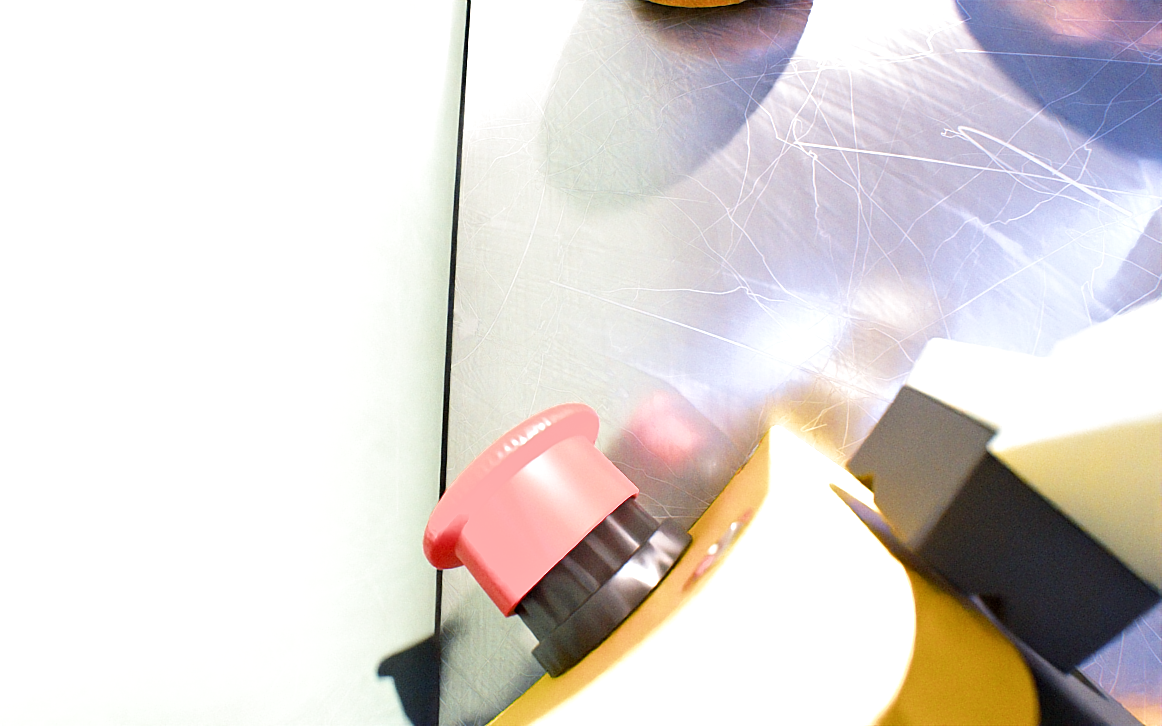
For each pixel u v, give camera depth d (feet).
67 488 0.165
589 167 0.358
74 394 0.179
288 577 0.269
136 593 0.181
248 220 0.289
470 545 0.177
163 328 0.231
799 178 0.236
